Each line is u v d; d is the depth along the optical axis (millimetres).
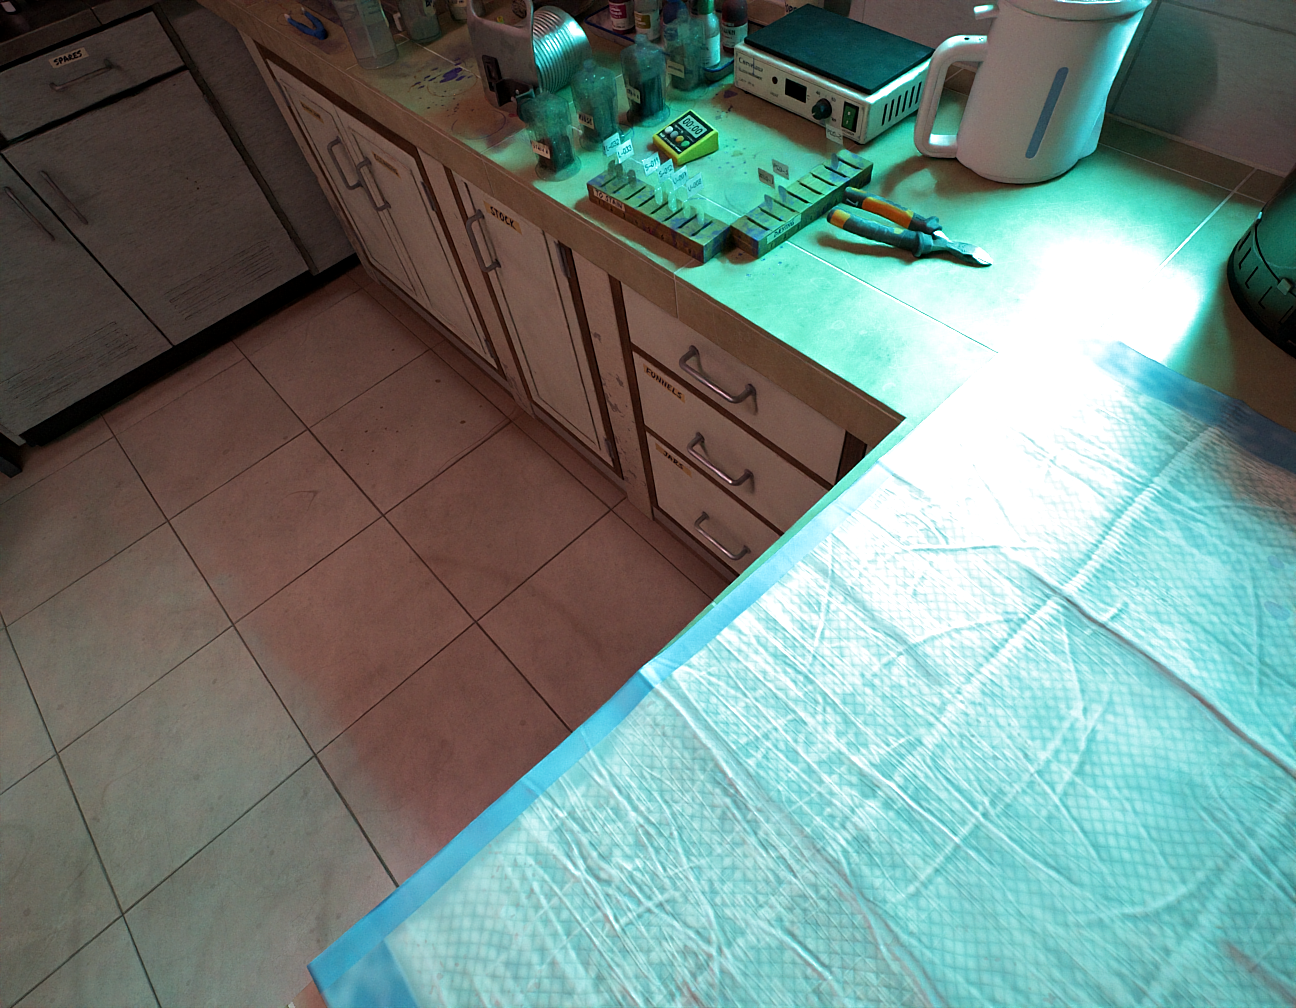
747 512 1248
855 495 653
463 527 1730
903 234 817
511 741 1432
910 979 446
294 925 1283
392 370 2054
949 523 624
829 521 639
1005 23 770
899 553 614
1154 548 596
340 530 1757
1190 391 684
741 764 526
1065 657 552
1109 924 456
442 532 1727
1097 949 449
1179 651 545
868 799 503
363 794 1400
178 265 1931
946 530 621
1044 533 613
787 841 493
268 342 2169
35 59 1515
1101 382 698
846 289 808
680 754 534
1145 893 463
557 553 1667
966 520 624
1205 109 871
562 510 1732
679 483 1404
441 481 1814
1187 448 644
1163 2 837
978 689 541
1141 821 487
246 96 1834
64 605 1707
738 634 587
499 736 1440
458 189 1309
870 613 586
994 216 856
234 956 1265
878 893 475
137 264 1862
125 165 1725
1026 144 838
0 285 1691
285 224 2083
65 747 1511
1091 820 490
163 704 1543
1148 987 434
